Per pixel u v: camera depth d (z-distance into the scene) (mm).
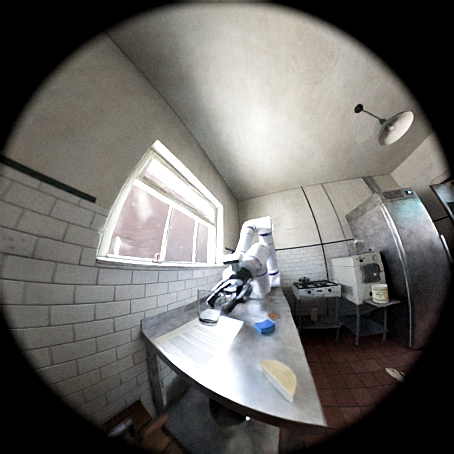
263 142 1072
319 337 756
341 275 909
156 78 355
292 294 1377
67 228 166
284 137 950
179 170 873
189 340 316
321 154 1025
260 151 1212
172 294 546
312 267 1350
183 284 647
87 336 131
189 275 719
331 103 406
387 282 423
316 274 1282
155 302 434
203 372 169
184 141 851
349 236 1126
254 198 2325
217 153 1284
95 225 258
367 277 554
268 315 523
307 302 1208
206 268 933
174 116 704
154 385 185
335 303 966
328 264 1221
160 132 569
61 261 137
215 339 336
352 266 721
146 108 418
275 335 326
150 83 379
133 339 265
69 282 146
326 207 1459
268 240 823
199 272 831
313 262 1365
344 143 732
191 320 489
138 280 389
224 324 464
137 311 336
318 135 788
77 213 198
